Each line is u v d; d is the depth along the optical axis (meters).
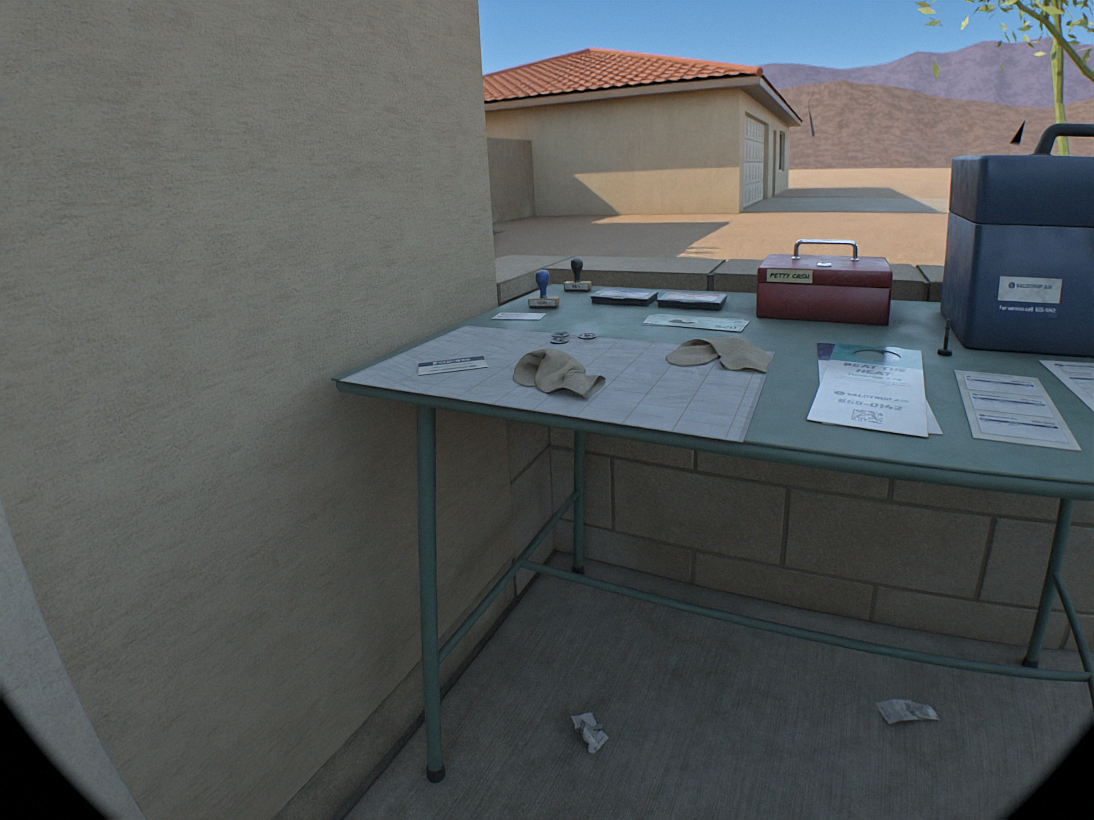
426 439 0.777
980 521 1.071
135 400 0.569
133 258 0.560
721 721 0.998
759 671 1.103
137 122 0.552
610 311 1.039
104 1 0.506
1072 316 0.668
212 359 0.650
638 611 1.297
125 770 0.536
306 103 0.746
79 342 0.516
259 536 0.716
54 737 0.462
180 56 0.586
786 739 0.946
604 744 0.969
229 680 0.672
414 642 1.016
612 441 1.396
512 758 0.948
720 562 1.341
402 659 0.986
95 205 0.522
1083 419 0.509
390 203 0.905
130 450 0.565
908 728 0.931
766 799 0.841
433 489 0.798
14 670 0.438
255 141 0.682
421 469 0.787
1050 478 0.420
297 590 0.773
